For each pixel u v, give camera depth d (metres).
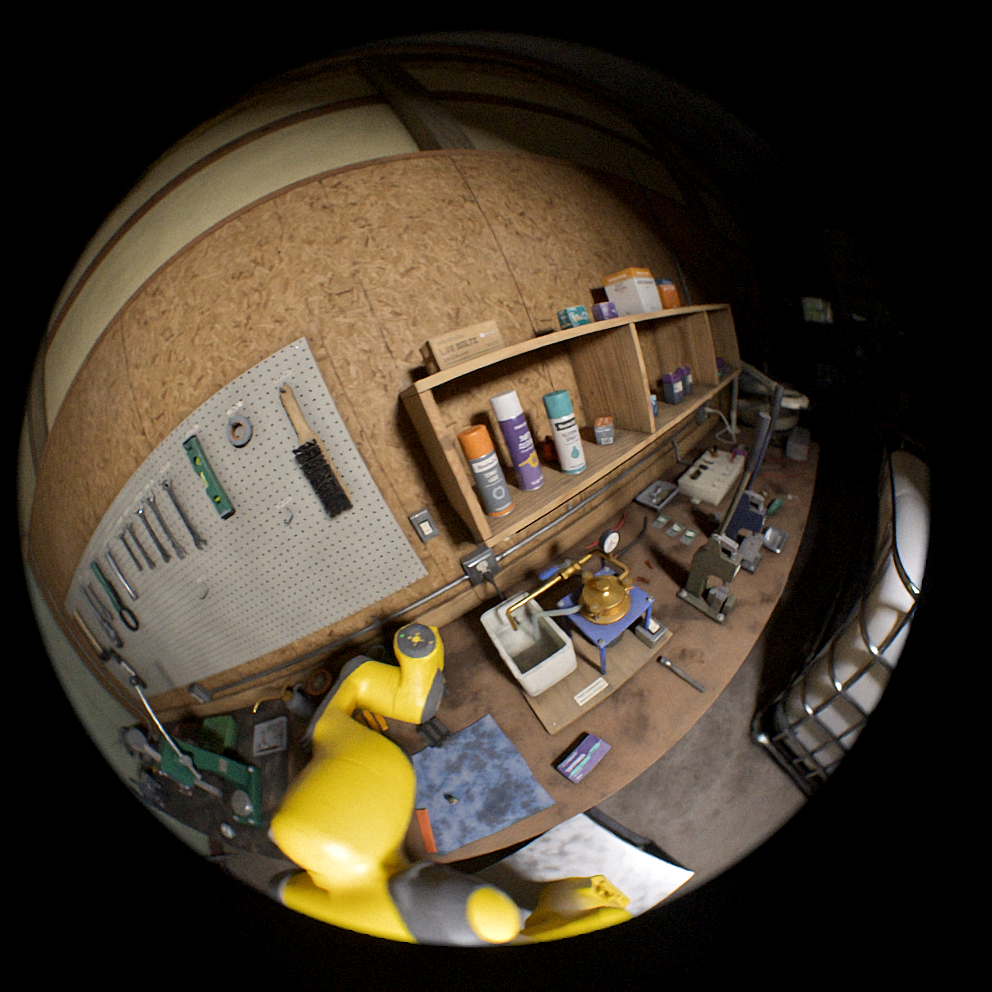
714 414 1.262
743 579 0.530
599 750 0.361
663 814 0.371
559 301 0.750
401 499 0.752
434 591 0.874
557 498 0.584
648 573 0.749
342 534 0.686
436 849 0.226
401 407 0.684
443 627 0.897
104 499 0.327
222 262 0.360
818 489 1.153
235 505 0.552
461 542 0.859
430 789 0.391
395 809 0.113
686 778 0.480
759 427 0.291
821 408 1.762
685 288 0.937
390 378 0.653
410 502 0.764
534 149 0.613
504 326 0.716
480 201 0.558
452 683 0.682
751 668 0.730
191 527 0.480
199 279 0.344
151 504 0.405
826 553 0.781
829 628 0.290
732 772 0.344
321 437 0.603
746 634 0.404
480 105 0.414
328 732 0.191
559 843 0.228
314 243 0.458
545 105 0.449
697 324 0.715
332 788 0.106
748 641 0.386
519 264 0.670
